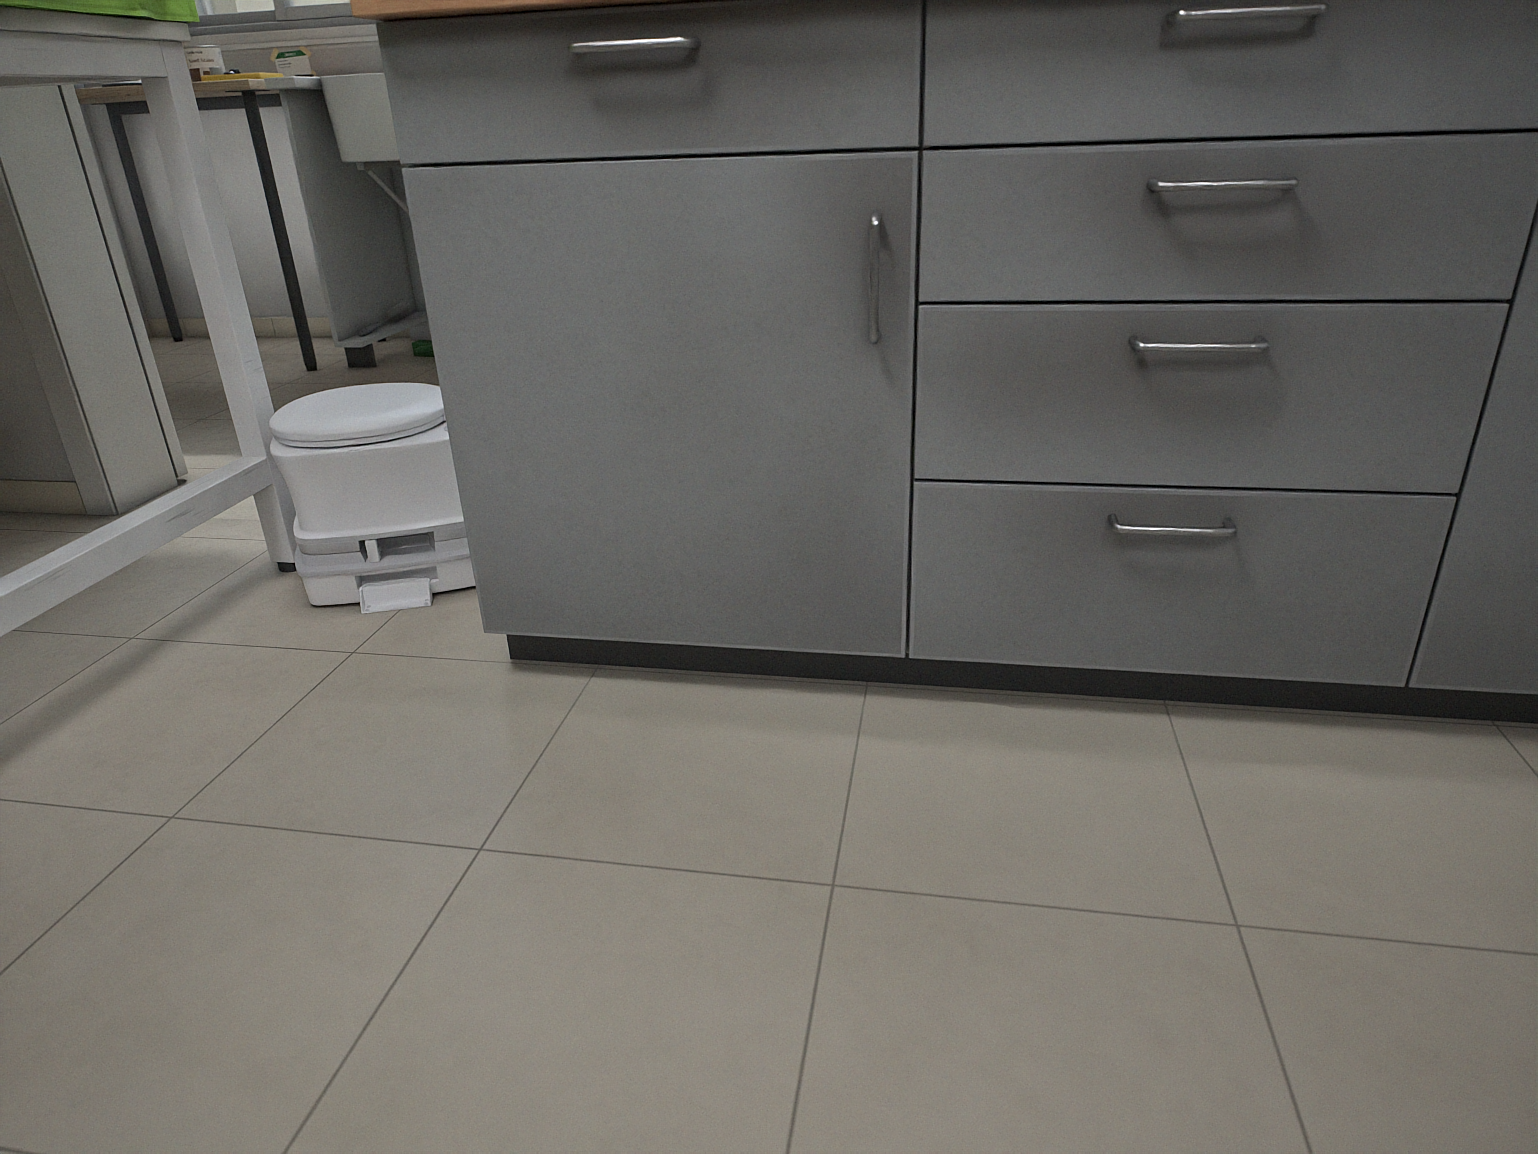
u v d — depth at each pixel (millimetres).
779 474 1227
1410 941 947
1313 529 1136
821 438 1198
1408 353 1040
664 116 1075
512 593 1375
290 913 1039
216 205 1589
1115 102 992
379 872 1091
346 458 1586
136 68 1422
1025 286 1082
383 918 1027
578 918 1017
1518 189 960
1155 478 1145
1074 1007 895
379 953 984
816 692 1391
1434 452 1077
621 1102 826
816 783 1205
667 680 1435
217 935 1014
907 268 1096
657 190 1109
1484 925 961
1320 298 1033
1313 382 1069
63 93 1975
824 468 1213
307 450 1586
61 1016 927
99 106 3630
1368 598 1159
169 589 1785
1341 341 1047
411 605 1683
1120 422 1125
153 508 1520
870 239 1057
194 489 1593
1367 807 1125
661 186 1107
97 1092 852
